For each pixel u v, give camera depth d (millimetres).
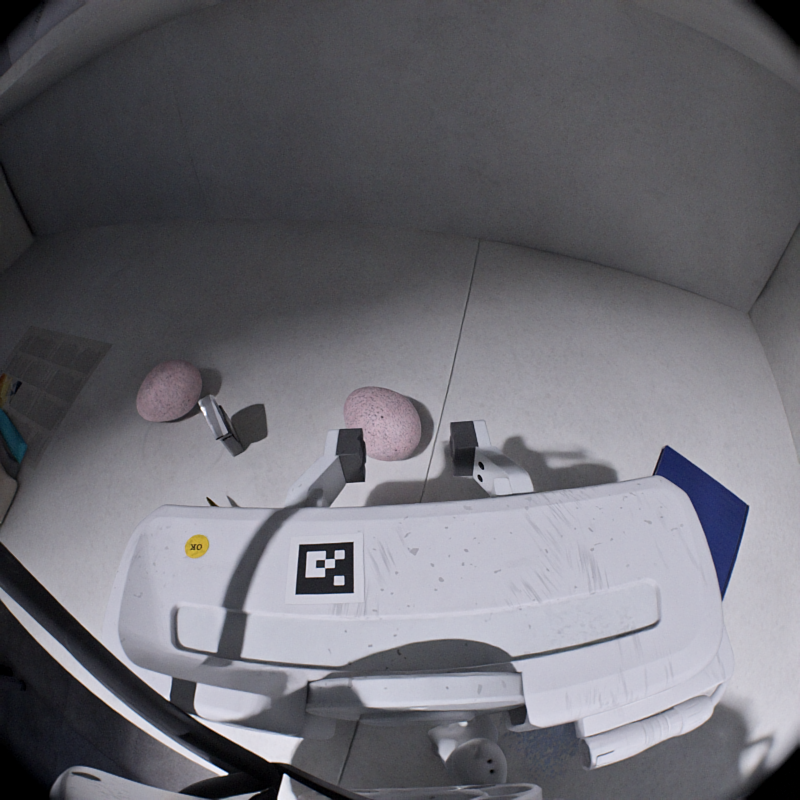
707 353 425
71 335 475
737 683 195
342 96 418
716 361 417
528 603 93
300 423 378
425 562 106
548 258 532
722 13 99
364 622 95
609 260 516
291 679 79
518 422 374
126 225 675
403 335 442
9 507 307
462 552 107
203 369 422
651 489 114
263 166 530
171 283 525
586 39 278
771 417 362
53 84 364
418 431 324
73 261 617
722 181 344
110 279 553
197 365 426
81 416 386
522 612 93
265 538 114
